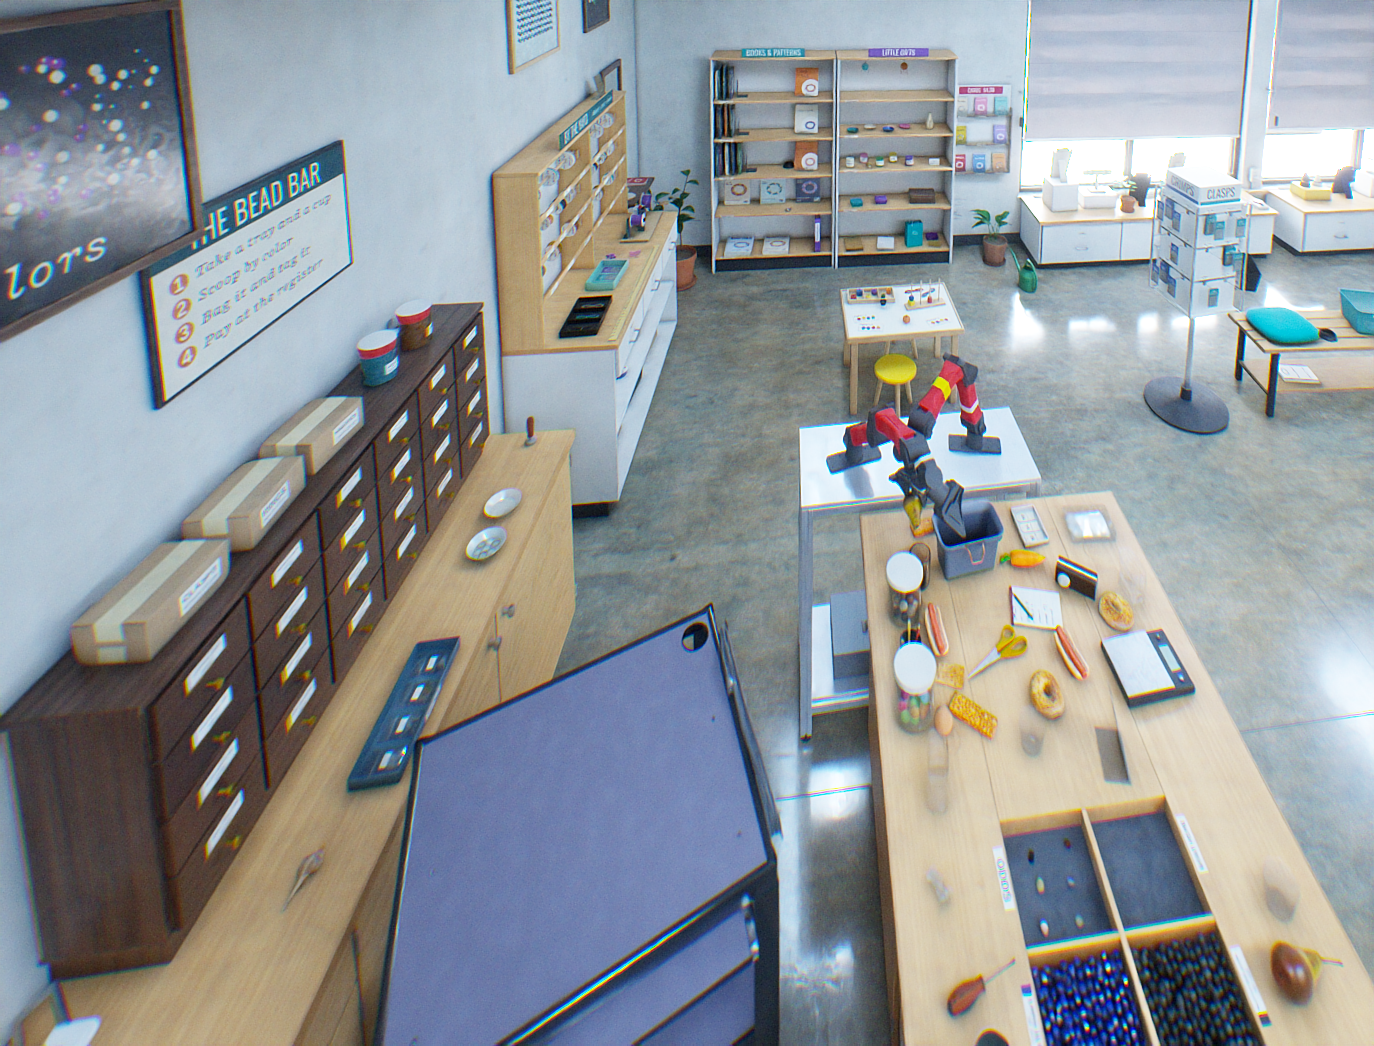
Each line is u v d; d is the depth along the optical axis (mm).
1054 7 5908
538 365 3095
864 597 2622
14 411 1186
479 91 2860
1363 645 2716
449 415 2200
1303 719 2458
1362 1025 1227
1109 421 3916
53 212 1231
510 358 3075
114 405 1357
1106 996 1263
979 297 5185
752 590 2888
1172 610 1965
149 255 1406
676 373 4251
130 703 1189
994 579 2047
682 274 5185
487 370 2945
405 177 2336
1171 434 3825
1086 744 1639
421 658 1796
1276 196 6159
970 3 5756
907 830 1478
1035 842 1490
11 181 1166
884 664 1807
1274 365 3936
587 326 3258
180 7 1472
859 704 2379
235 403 1645
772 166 5639
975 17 5777
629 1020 1178
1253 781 1575
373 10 2160
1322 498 3415
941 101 5818
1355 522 3280
